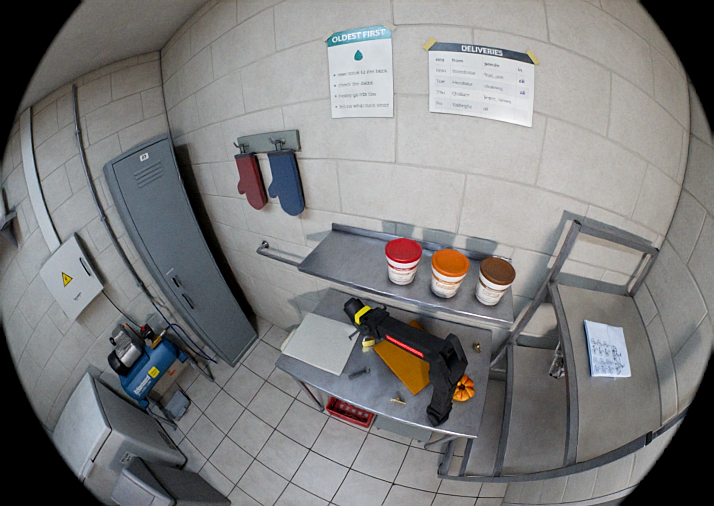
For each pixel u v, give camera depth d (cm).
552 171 48.3
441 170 64.9
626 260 43.5
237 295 202.5
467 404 64.2
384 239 87.5
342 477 91.2
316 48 55.8
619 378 22.8
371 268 74.9
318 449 108.3
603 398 21.7
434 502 69.4
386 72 53.7
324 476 91.4
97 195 71.2
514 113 45.4
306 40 54.8
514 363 70.0
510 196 58.8
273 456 100.4
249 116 81.3
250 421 120.8
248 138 85.5
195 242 117.0
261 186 94.1
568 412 24.7
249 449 101.7
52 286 35.3
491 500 58.7
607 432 14.0
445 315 98.1
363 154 72.5
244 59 65.5
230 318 152.1
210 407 123.9
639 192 31.9
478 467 59.0
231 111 83.1
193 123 97.8
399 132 63.6
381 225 85.6
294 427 121.2
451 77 47.6
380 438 114.8
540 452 36.5
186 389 131.9
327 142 75.1
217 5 49.7
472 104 49.5
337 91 62.5
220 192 119.5
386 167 71.9
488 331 89.5
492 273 54.1
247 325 170.6
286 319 176.0
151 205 85.0
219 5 49.7
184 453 82.7
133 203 74.3
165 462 58.6
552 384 57.0
